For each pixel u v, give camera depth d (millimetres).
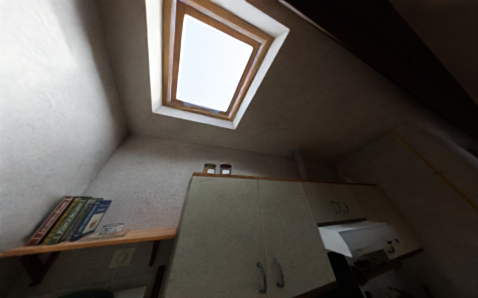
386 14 486
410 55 627
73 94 503
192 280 456
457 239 972
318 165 1725
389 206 1243
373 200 1199
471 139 1898
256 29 756
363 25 517
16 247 451
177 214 801
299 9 472
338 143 1504
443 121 1437
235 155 1269
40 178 468
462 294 909
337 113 1125
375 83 940
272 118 1071
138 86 746
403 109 1197
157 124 967
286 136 1278
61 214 533
